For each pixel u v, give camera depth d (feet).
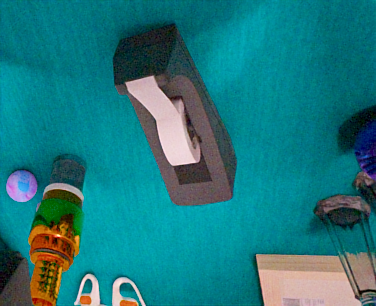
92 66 1.197
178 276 1.936
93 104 1.300
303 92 1.101
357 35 0.963
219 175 1.118
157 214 1.631
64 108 1.340
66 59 1.201
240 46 1.049
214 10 0.998
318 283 1.696
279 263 1.613
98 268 2.060
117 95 1.252
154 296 2.137
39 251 1.238
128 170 1.484
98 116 1.331
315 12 0.948
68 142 1.451
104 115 1.322
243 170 1.355
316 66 1.040
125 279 2.041
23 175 1.558
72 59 1.196
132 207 1.636
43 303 1.212
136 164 1.452
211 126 1.071
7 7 1.123
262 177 1.357
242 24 1.007
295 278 1.609
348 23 0.949
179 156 1.060
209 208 1.532
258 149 1.276
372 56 0.990
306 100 1.116
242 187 1.412
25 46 1.201
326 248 1.542
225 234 1.623
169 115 1.049
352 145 1.186
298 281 1.719
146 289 2.102
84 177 1.476
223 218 1.555
